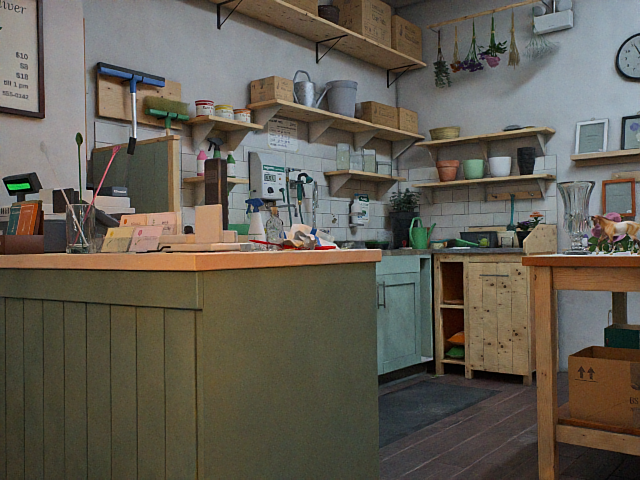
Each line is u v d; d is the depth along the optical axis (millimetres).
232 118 4045
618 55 4492
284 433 1354
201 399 1185
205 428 1184
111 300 1331
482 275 4413
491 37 4891
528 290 4303
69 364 1438
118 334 1330
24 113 2296
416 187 5315
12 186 2131
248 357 1274
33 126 2341
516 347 4318
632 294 4471
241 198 4084
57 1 2423
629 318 4483
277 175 4196
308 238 1517
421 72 5451
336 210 4873
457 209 5248
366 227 5187
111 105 3331
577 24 4686
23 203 1760
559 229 4765
